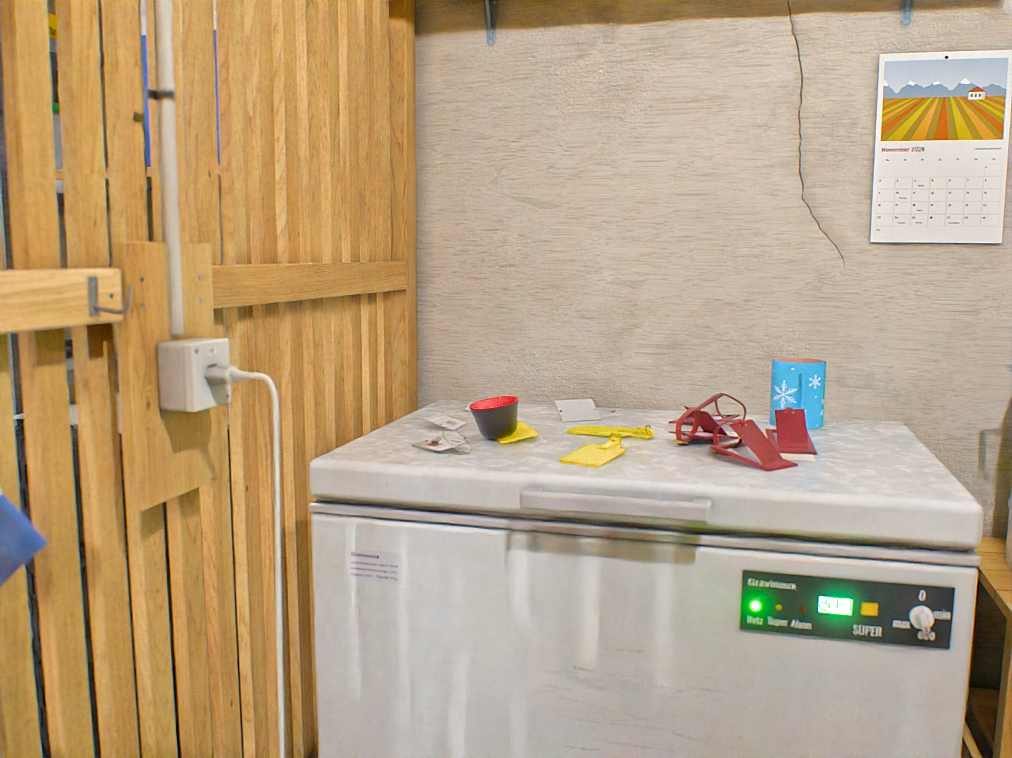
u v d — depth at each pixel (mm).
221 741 1377
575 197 1926
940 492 1200
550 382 1994
